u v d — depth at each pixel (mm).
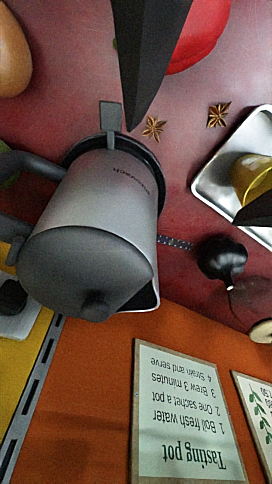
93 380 274
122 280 150
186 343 431
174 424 293
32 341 262
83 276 145
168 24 59
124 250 136
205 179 304
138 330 378
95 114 254
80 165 217
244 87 238
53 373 252
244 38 213
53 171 234
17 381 227
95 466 220
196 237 377
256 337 395
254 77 232
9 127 263
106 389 276
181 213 345
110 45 215
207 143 275
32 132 266
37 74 230
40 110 251
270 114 242
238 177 255
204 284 463
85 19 204
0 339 244
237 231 369
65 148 278
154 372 329
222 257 337
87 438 231
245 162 256
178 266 425
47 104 247
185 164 293
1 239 145
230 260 342
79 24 206
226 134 268
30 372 240
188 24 157
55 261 138
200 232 370
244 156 275
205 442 303
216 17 161
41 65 225
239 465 312
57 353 270
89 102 246
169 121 259
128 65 61
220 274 342
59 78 232
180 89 238
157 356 354
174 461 262
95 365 289
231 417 372
